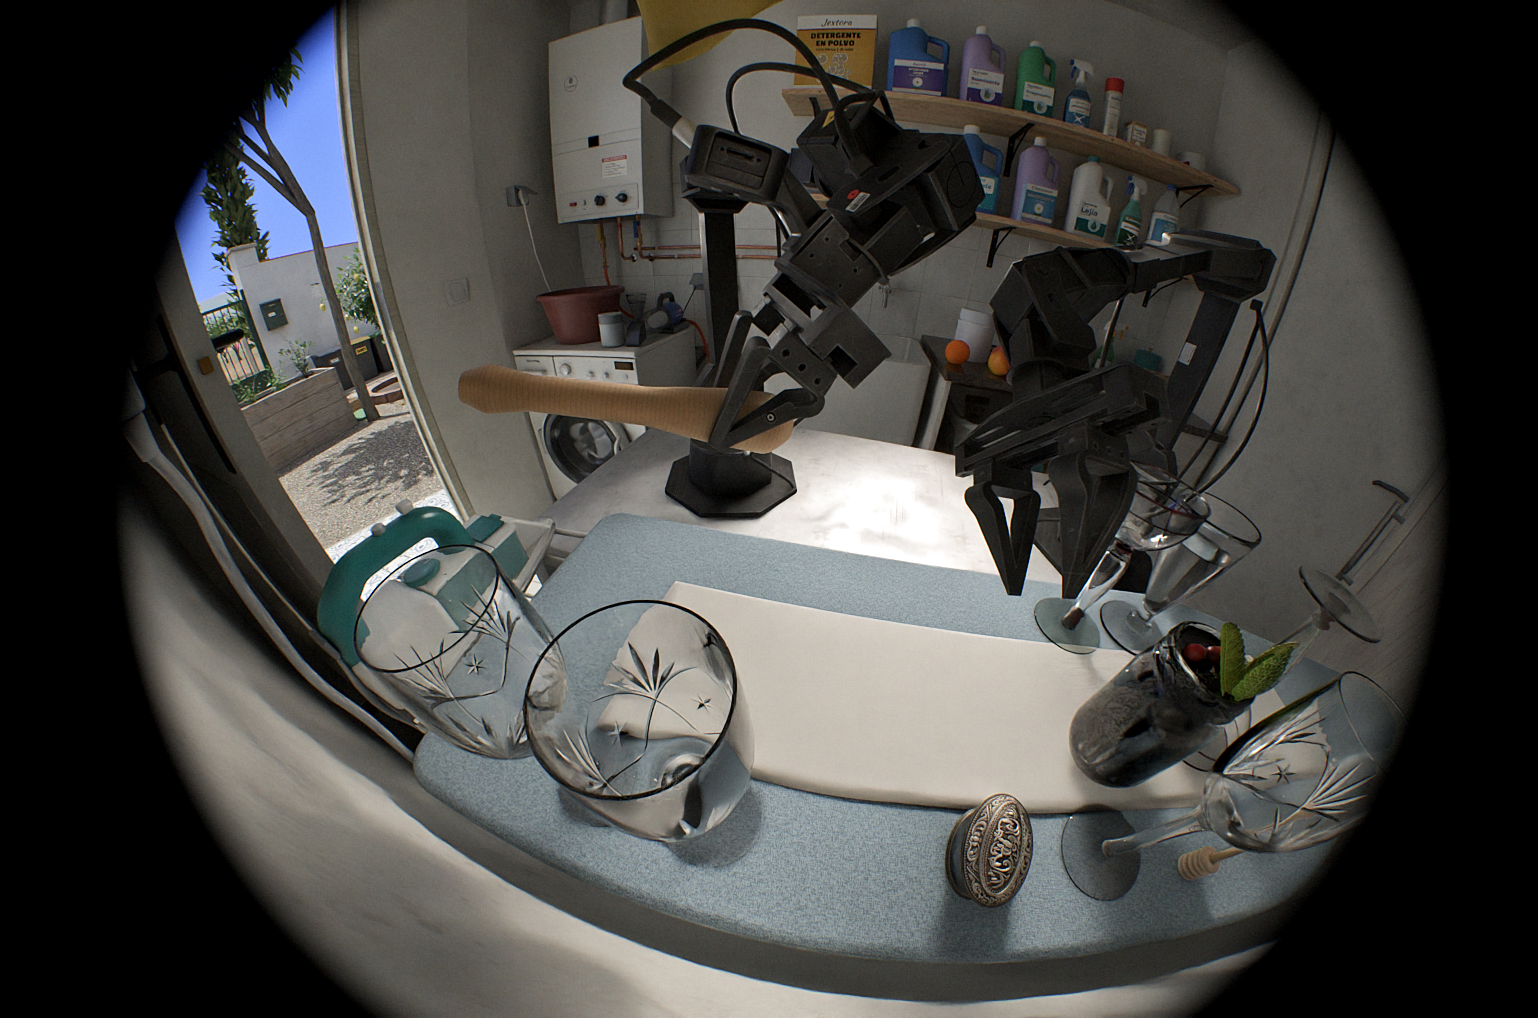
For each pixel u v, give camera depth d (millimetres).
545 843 180
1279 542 753
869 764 241
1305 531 669
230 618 292
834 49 855
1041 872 170
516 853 298
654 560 404
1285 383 703
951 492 615
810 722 267
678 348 1567
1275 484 767
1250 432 223
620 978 90
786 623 345
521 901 139
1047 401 193
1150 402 149
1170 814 180
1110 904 142
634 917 230
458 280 1041
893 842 198
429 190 825
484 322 1195
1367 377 454
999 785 222
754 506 543
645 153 1115
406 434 2558
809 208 181
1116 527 168
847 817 212
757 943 273
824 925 158
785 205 169
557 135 1072
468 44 655
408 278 892
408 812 187
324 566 397
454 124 779
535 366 1351
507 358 1334
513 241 1194
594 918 174
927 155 157
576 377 1345
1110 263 227
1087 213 969
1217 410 945
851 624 346
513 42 790
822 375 198
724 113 1158
